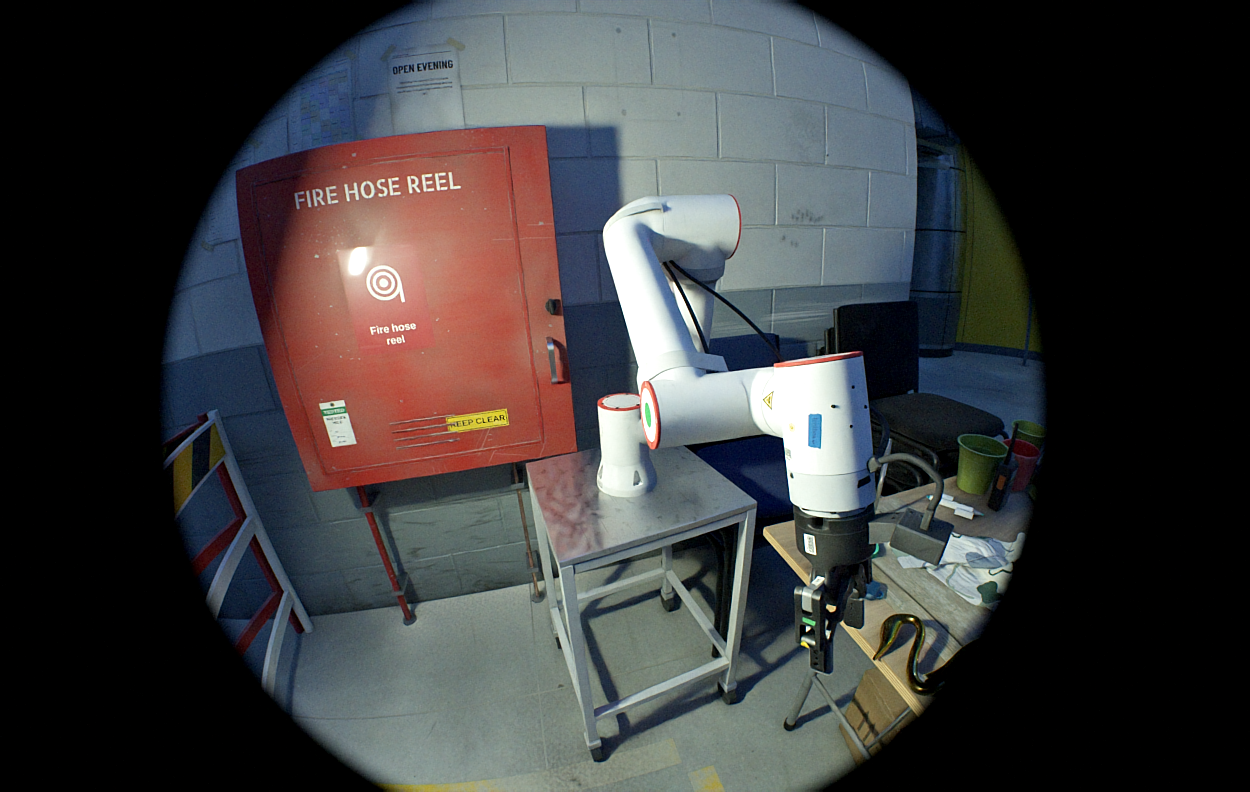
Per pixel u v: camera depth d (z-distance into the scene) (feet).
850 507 1.054
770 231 4.451
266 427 3.884
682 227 2.080
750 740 3.125
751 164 4.151
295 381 3.115
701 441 1.410
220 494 3.959
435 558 4.843
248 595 4.423
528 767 3.048
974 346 14.890
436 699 3.693
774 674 3.728
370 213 2.870
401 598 4.548
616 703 3.025
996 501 2.243
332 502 4.315
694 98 3.803
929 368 13.190
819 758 2.825
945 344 14.252
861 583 1.200
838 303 4.968
